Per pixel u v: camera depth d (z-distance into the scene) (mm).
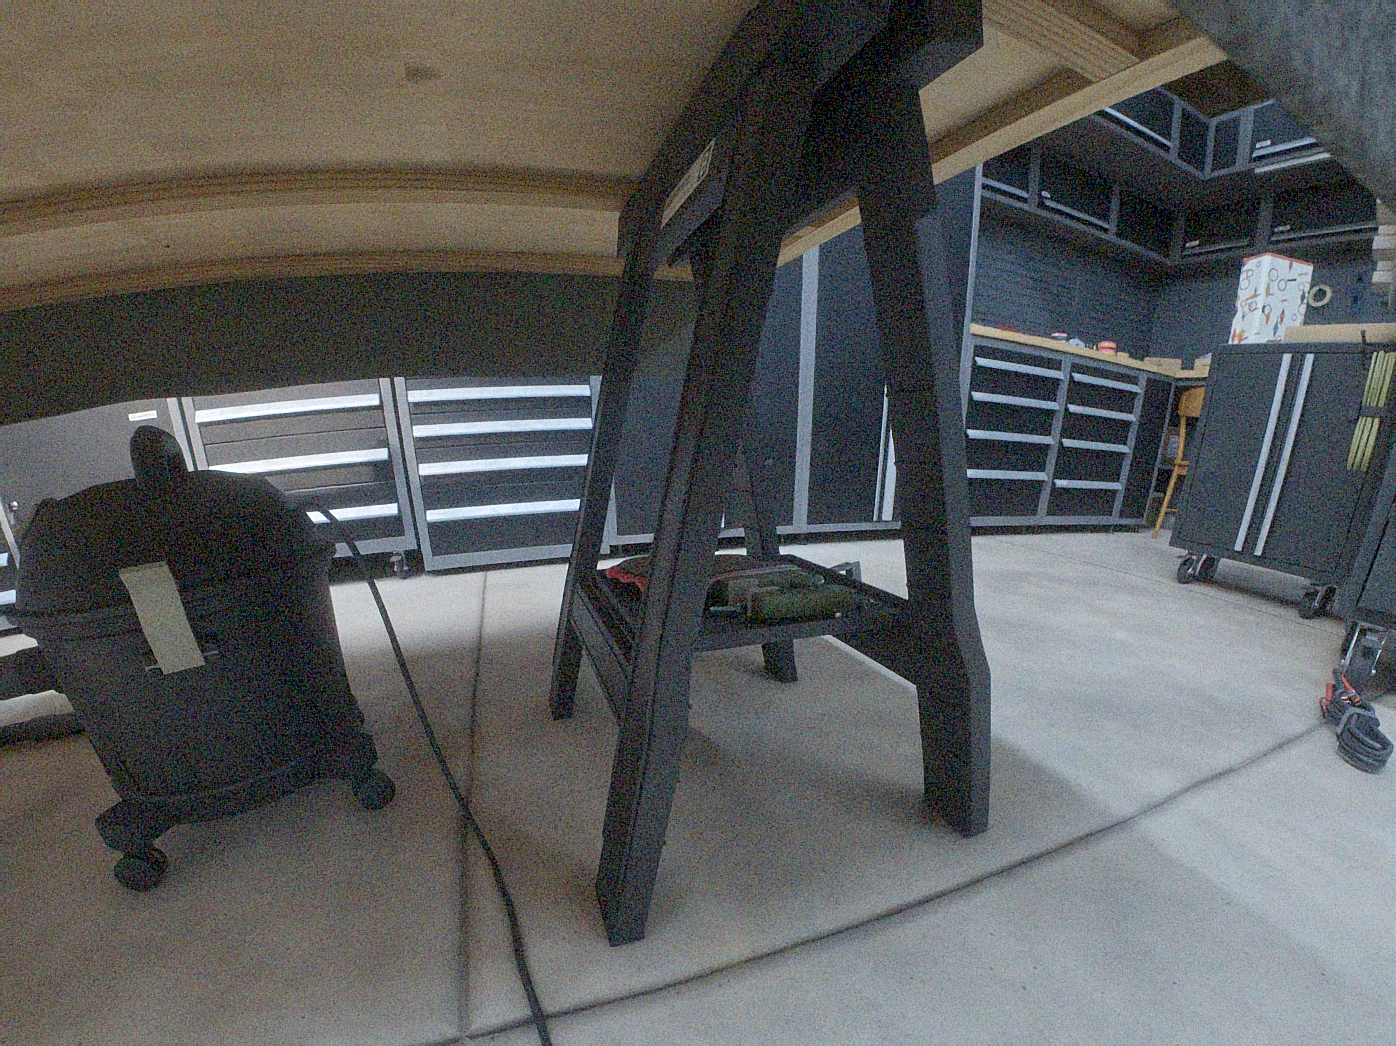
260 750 551
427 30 342
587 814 669
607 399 706
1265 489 1484
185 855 573
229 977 431
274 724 558
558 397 1768
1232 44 72
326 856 587
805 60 295
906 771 747
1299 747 765
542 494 1879
